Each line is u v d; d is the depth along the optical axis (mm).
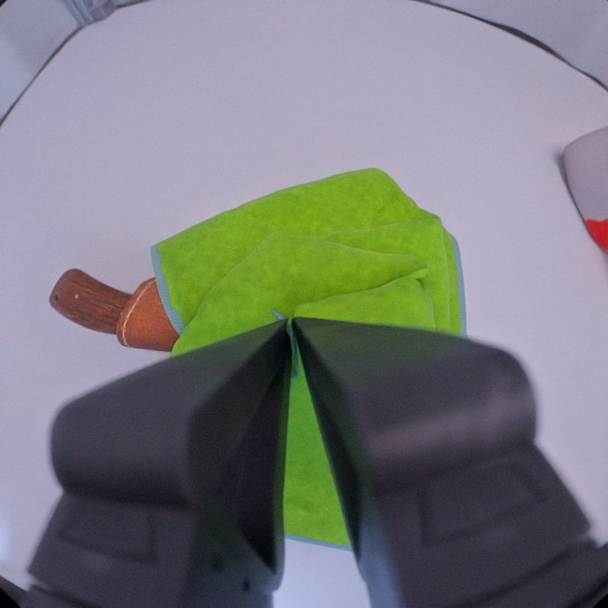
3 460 126
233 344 60
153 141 167
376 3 197
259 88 171
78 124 181
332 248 113
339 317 96
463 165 152
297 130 161
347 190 138
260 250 117
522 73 172
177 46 193
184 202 155
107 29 224
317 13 193
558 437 117
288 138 160
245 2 206
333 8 195
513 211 145
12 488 121
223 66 180
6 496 120
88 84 194
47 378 138
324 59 176
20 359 141
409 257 103
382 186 136
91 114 182
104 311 122
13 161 183
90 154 171
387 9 193
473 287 137
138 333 117
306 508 117
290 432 116
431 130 158
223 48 186
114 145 170
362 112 162
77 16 217
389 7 195
